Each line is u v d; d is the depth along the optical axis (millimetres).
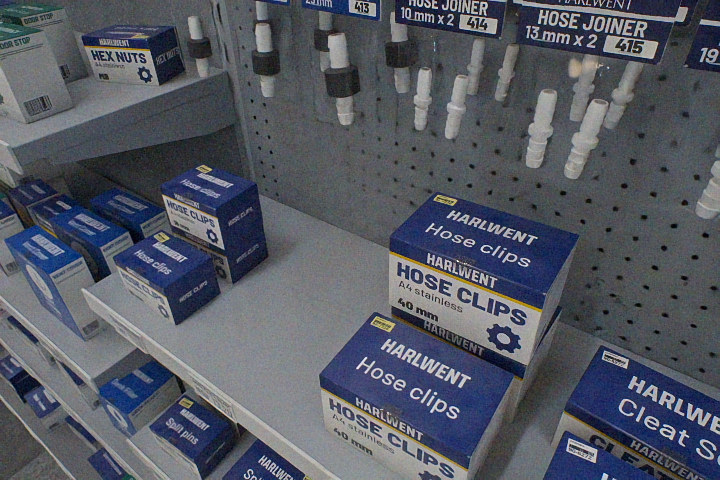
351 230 720
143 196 1102
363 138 614
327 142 657
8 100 556
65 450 1421
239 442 781
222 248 596
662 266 466
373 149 613
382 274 644
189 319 586
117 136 608
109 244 734
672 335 496
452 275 413
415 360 425
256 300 610
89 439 1356
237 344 553
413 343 440
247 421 489
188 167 915
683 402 402
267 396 497
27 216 910
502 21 330
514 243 418
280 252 686
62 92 587
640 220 457
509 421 466
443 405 389
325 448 451
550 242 418
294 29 593
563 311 562
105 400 945
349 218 709
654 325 502
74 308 725
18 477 1514
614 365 433
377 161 619
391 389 402
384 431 405
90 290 631
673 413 394
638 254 475
